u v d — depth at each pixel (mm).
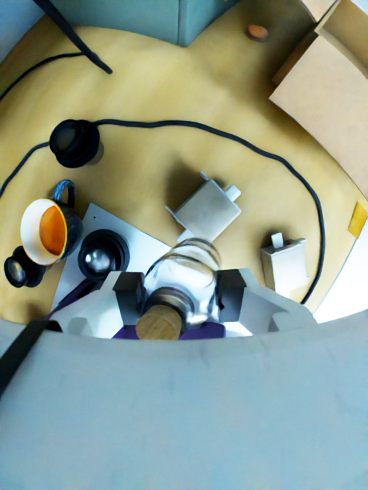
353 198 218
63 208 160
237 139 197
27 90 172
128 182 207
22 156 193
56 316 53
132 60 176
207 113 195
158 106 191
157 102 190
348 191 216
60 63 167
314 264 233
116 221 212
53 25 142
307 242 227
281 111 195
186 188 211
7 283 224
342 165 147
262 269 231
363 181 146
